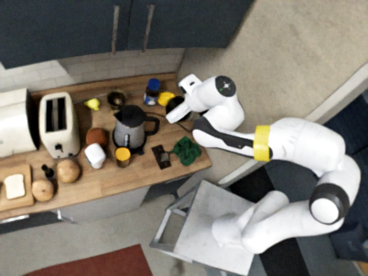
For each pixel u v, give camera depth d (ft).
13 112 2.456
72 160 3.003
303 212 1.607
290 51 1.904
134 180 3.173
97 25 1.655
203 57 3.390
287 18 1.805
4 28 1.229
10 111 2.437
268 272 5.684
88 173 2.994
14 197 2.305
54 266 4.121
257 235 1.923
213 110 2.022
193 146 3.706
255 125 2.633
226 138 1.756
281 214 1.837
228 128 1.977
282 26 1.896
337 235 6.585
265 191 7.222
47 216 3.465
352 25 1.234
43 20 1.338
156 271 4.954
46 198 2.439
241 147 1.690
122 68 3.629
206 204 3.234
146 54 3.558
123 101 3.552
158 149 3.545
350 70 1.365
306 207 1.615
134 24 1.820
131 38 1.959
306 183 8.026
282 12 1.834
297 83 1.928
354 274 6.430
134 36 1.951
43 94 3.220
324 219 1.179
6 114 2.402
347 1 1.213
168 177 3.367
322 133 1.324
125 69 3.683
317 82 1.712
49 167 2.819
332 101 1.573
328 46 1.498
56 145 2.524
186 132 3.895
